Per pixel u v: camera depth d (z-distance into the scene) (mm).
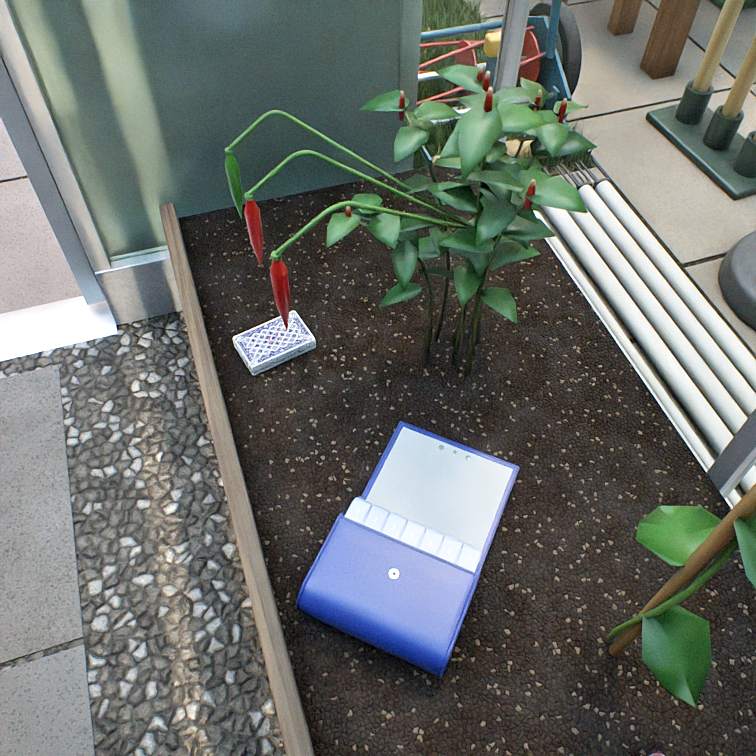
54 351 1148
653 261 1275
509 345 916
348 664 678
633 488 796
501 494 786
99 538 960
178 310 1204
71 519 973
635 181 1434
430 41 1699
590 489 794
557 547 753
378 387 872
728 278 1237
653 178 1441
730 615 713
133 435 1057
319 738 639
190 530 969
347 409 852
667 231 1347
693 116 1507
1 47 809
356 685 667
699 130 1512
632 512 779
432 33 1464
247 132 695
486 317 944
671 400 1099
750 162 1395
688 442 1053
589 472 807
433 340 919
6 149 1457
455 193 701
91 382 1113
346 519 714
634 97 1614
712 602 721
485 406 859
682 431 1064
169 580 927
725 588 730
